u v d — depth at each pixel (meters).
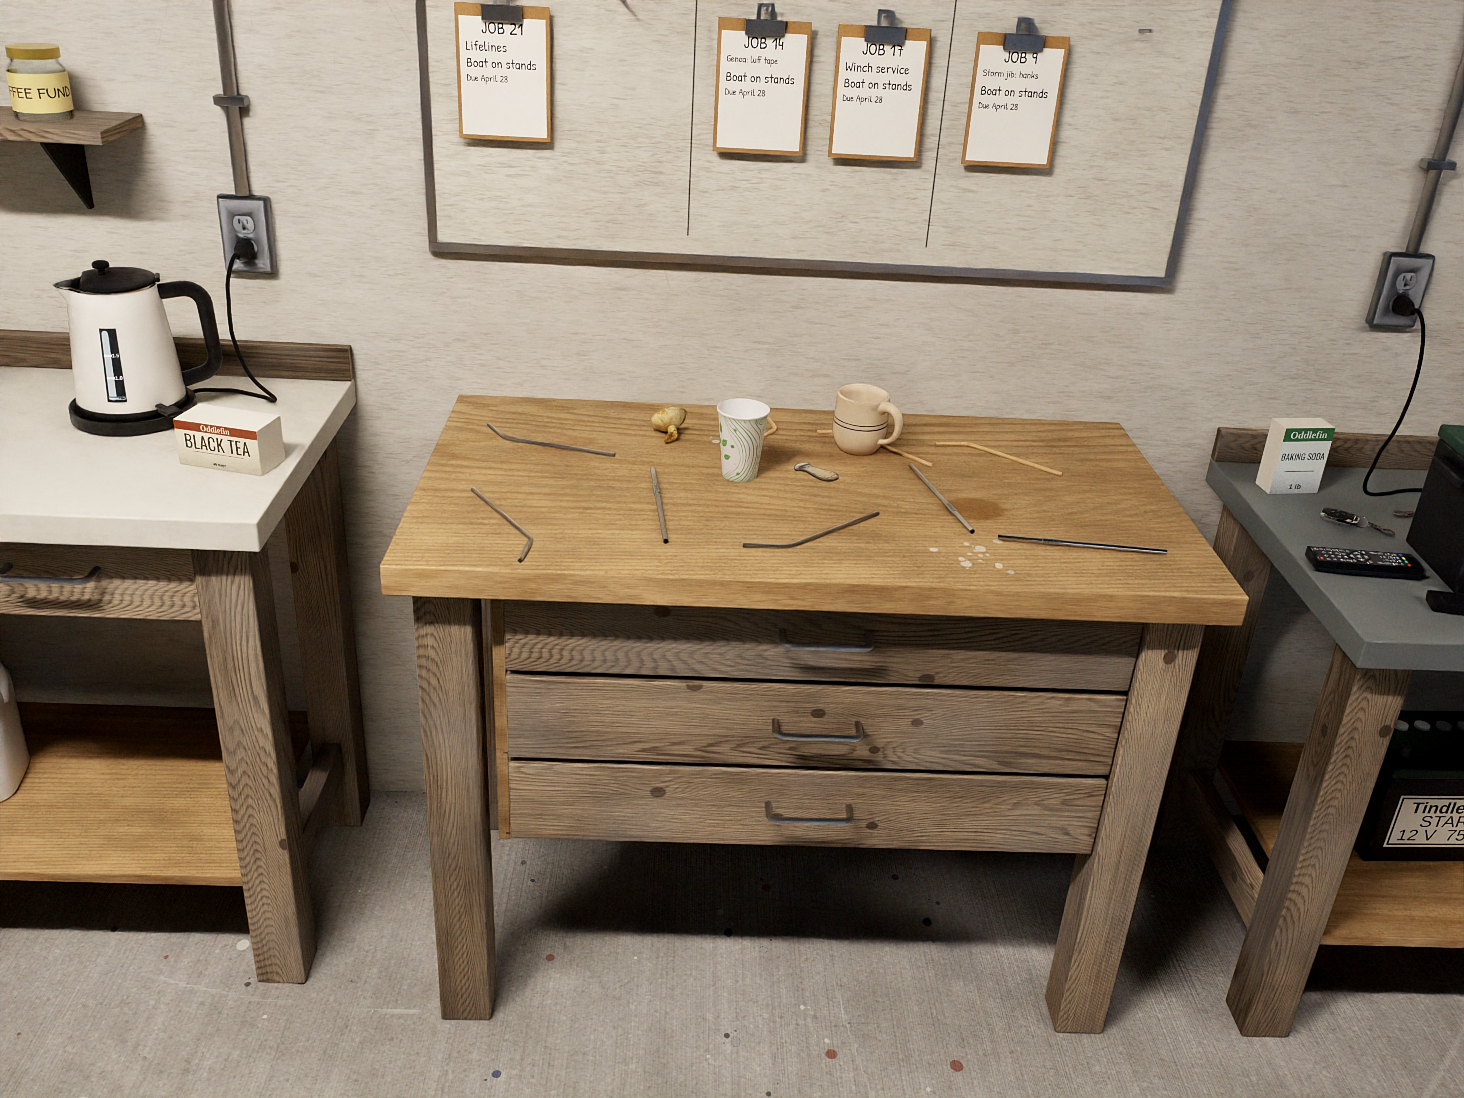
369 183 2.083
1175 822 2.574
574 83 2.003
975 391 2.270
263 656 1.888
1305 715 2.603
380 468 2.310
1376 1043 2.192
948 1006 2.212
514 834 1.969
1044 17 1.975
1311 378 2.273
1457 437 1.933
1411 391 2.144
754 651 1.830
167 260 2.132
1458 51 2.029
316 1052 2.057
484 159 2.052
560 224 2.102
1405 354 2.257
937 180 2.084
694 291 2.176
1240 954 2.202
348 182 2.081
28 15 1.958
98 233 2.109
